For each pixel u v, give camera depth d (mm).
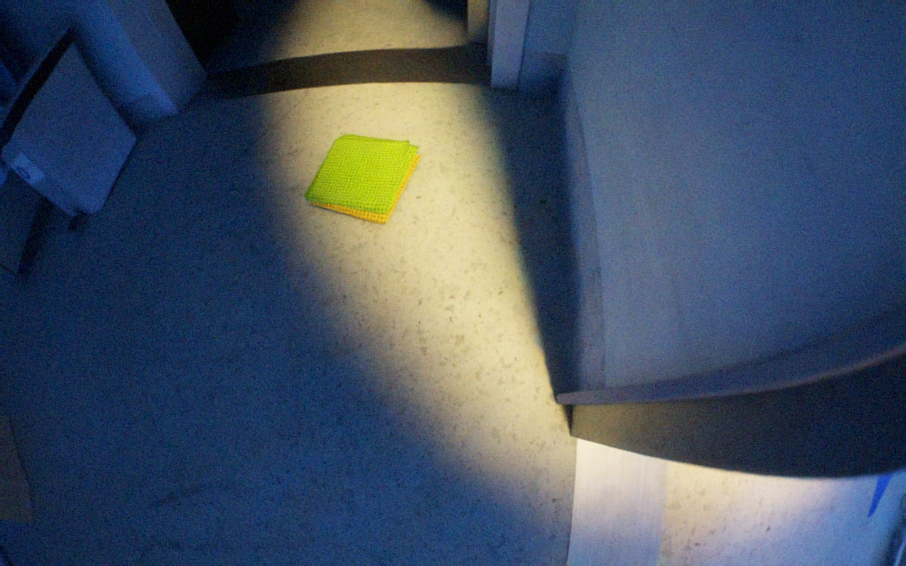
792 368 88
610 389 268
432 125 608
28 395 382
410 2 810
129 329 470
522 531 373
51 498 280
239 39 804
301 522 375
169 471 385
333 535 370
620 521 369
